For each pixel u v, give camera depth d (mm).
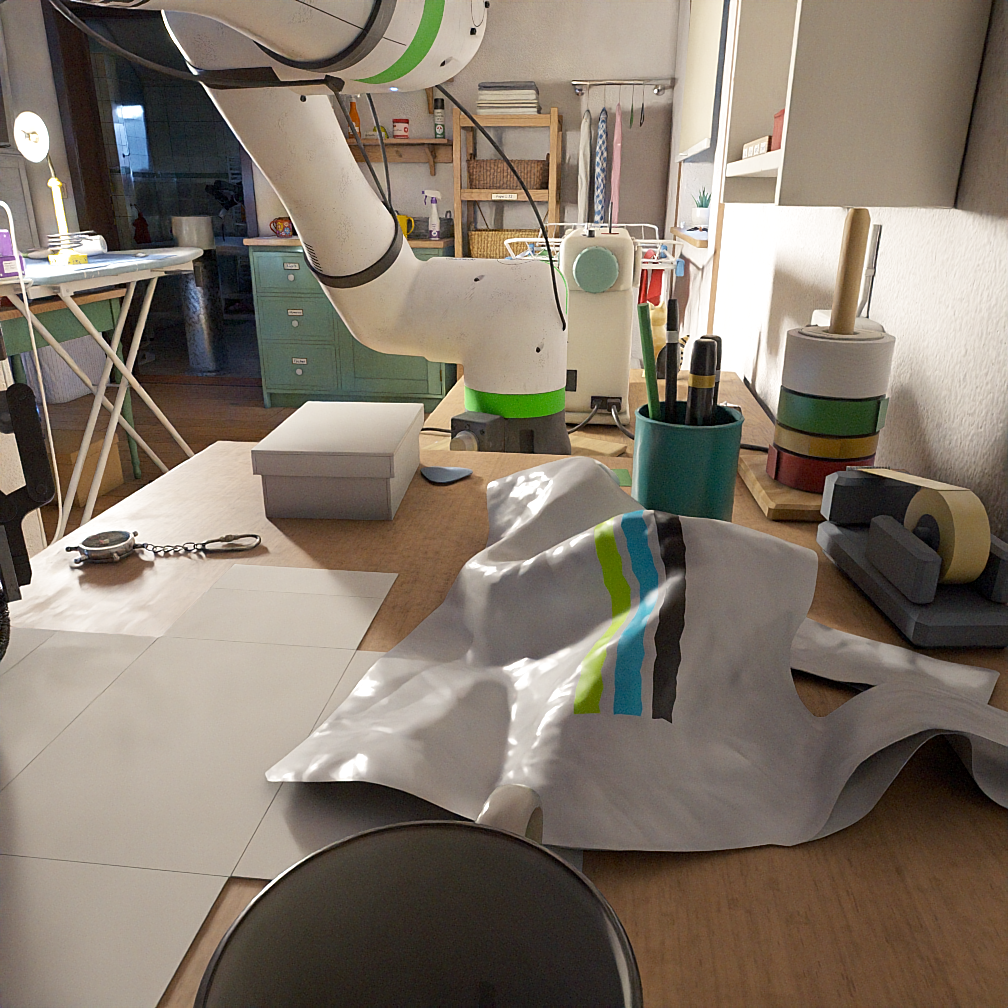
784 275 1355
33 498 400
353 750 331
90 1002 244
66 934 266
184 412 4321
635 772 307
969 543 429
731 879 291
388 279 992
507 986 218
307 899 195
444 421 1302
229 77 738
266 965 187
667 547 358
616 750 309
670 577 352
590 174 4134
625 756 309
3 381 1920
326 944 204
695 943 266
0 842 304
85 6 4263
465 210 4419
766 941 267
